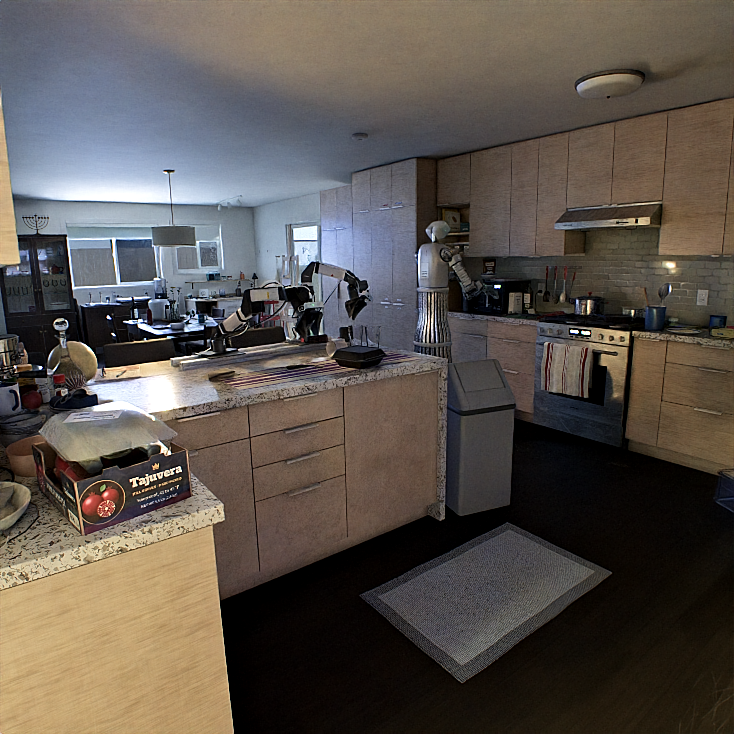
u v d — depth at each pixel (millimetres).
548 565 2346
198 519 1061
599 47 2385
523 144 4333
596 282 4310
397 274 5477
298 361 2628
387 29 2194
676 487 3105
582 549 2475
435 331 4229
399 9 2012
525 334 4257
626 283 4102
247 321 2513
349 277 2914
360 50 2419
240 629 1975
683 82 2854
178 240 5417
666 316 3883
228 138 4120
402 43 2345
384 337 5805
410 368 2480
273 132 3968
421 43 2347
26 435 1385
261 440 2076
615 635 1890
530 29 2198
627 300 4115
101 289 8117
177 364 2548
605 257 4216
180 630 1074
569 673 1720
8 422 1366
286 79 2796
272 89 2956
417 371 2512
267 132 3963
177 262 8836
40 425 1426
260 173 5828
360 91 3030
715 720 1502
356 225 5948
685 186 3365
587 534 2609
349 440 2351
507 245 4616
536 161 4256
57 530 982
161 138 4041
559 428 4051
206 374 2336
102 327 7818
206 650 1119
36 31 2073
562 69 2682
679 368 3302
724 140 3138
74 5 1879
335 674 1747
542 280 4735
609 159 3757
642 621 1958
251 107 3297
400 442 2548
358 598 2155
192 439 1899
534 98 3192
